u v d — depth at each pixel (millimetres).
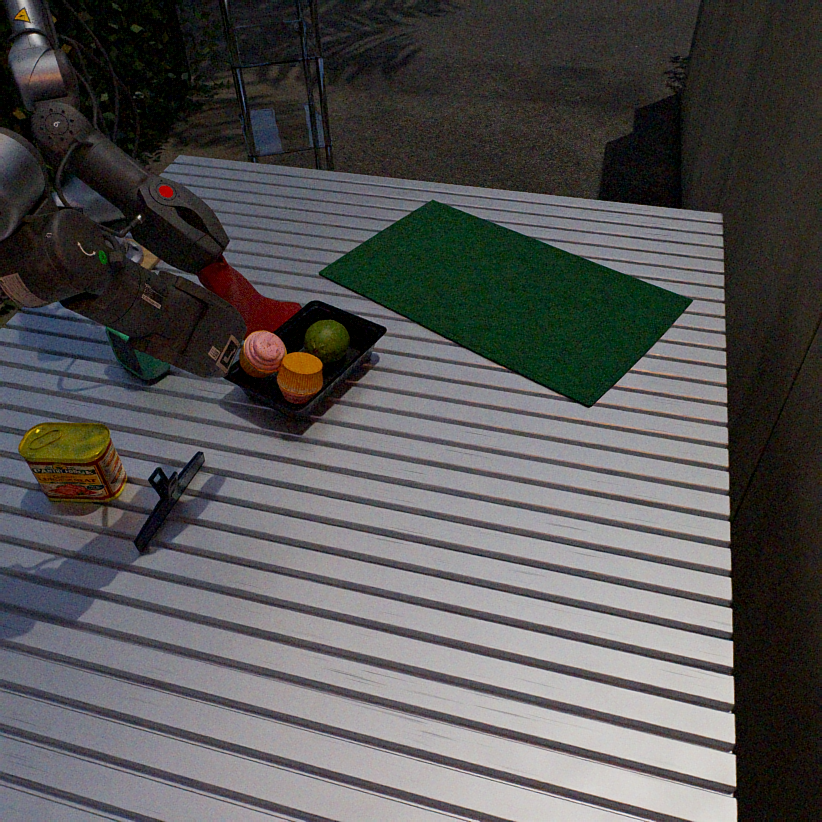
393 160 3506
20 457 1009
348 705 753
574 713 753
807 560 1071
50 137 965
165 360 748
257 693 764
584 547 892
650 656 794
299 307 1163
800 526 1120
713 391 1054
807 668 1010
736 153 2083
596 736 725
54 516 930
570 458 974
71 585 862
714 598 828
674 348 1120
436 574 867
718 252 1293
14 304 2779
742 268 1786
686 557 864
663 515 907
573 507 918
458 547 888
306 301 1225
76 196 1195
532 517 910
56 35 1045
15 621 829
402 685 766
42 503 944
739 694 1300
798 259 1337
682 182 3234
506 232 1347
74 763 720
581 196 3233
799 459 1170
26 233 595
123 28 3326
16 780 719
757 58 1987
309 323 1146
